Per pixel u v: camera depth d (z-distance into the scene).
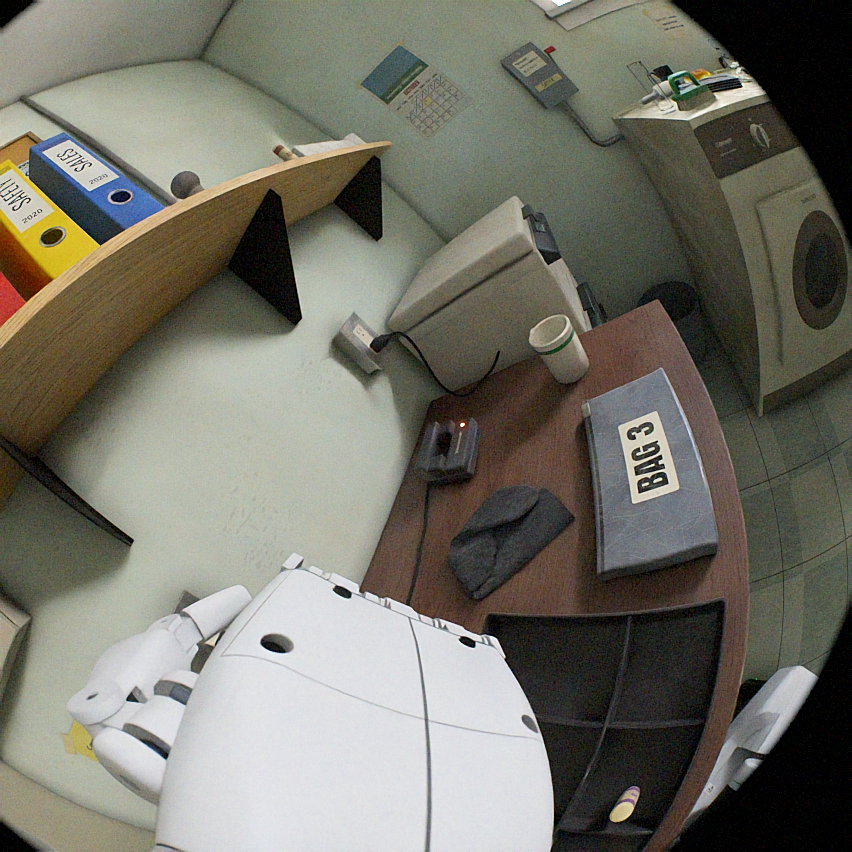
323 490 0.609
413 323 0.760
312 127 1.031
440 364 0.821
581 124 0.623
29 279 0.222
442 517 0.551
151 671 0.054
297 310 0.642
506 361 0.726
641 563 0.220
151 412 0.460
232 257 0.588
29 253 0.185
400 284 0.965
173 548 0.424
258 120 0.841
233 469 0.519
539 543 0.361
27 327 0.181
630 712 0.136
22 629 0.214
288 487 0.569
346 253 0.857
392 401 0.786
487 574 0.383
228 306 0.594
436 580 0.463
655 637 0.170
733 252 0.325
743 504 0.452
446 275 0.668
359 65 0.765
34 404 0.261
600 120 0.582
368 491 0.669
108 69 0.456
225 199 0.357
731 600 0.119
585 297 0.678
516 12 0.343
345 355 0.739
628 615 0.189
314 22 0.600
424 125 0.922
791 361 0.276
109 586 0.347
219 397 0.538
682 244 0.692
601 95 0.491
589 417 0.388
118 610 0.342
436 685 0.051
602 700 0.169
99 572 0.344
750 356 0.451
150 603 0.375
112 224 0.255
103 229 0.264
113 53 0.389
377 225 0.921
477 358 0.758
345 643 0.056
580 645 0.232
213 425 0.519
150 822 0.166
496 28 0.449
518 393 0.598
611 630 0.216
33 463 0.280
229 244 0.517
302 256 0.752
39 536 0.301
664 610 0.161
